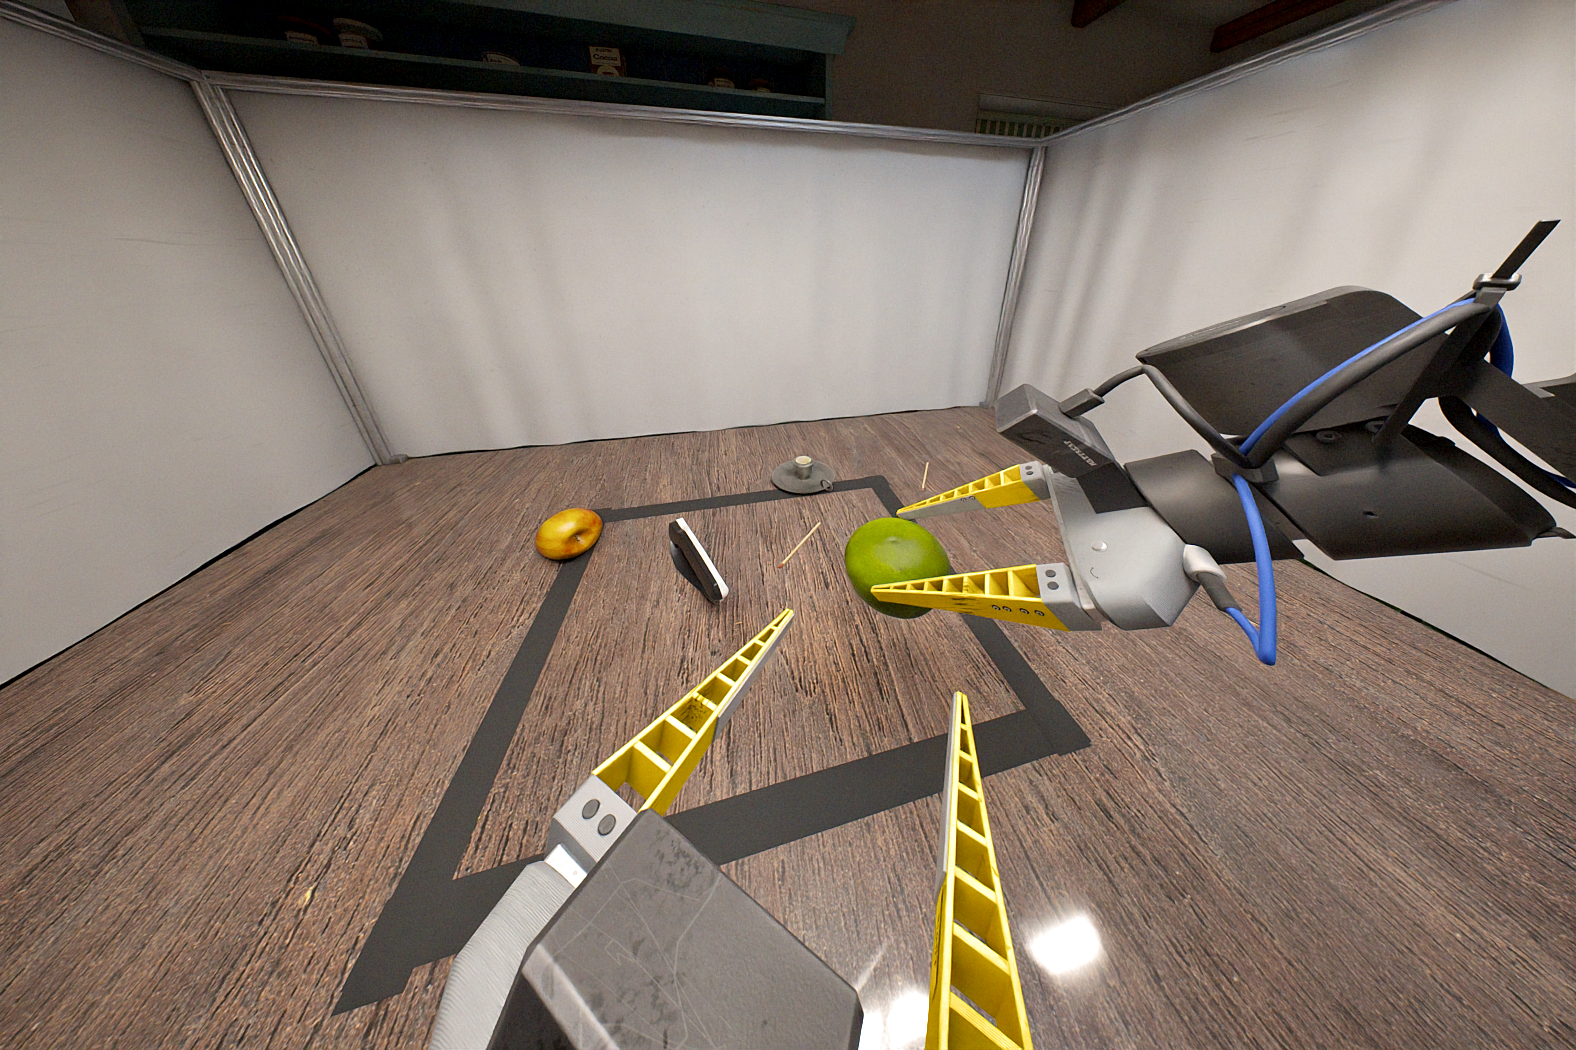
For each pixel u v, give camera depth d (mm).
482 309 712
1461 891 235
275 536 546
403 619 417
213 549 507
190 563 483
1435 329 105
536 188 658
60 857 250
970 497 254
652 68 1099
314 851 252
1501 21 347
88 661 374
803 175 743
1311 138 463
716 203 733
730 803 274
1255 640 116
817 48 1007
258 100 550
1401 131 400
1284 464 142
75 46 426
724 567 488
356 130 583
